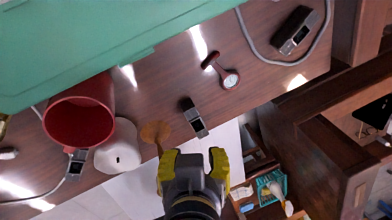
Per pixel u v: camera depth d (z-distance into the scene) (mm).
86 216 1648
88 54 202
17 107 209
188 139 484
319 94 992
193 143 702
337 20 797
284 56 433
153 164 703
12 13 169
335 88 986
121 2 186
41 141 383
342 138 814
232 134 732
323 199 1015
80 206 1568
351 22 747
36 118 357
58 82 207
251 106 484
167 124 441
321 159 847
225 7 213
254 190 1366
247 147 1744
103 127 322
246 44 394
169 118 436
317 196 1070
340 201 850
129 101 389
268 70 441
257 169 1313
